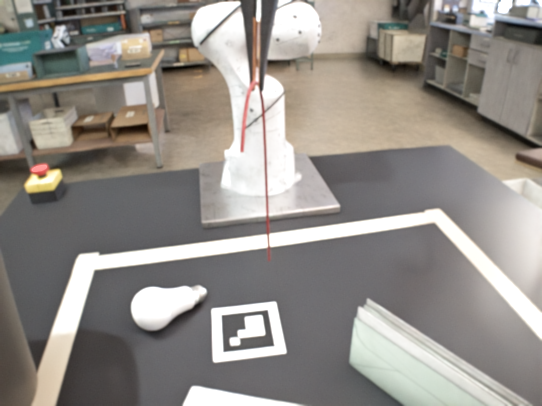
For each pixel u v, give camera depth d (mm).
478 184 915
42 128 2855
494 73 3648
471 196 864
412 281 626
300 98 4801
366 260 677
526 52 3191
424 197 864
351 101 4665
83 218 817
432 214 801
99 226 788
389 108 4413
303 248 713
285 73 6128
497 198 854
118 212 836
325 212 809
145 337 536
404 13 6632
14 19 5957
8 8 5790
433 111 4328
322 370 485
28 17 5137
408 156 1063
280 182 854
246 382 472
